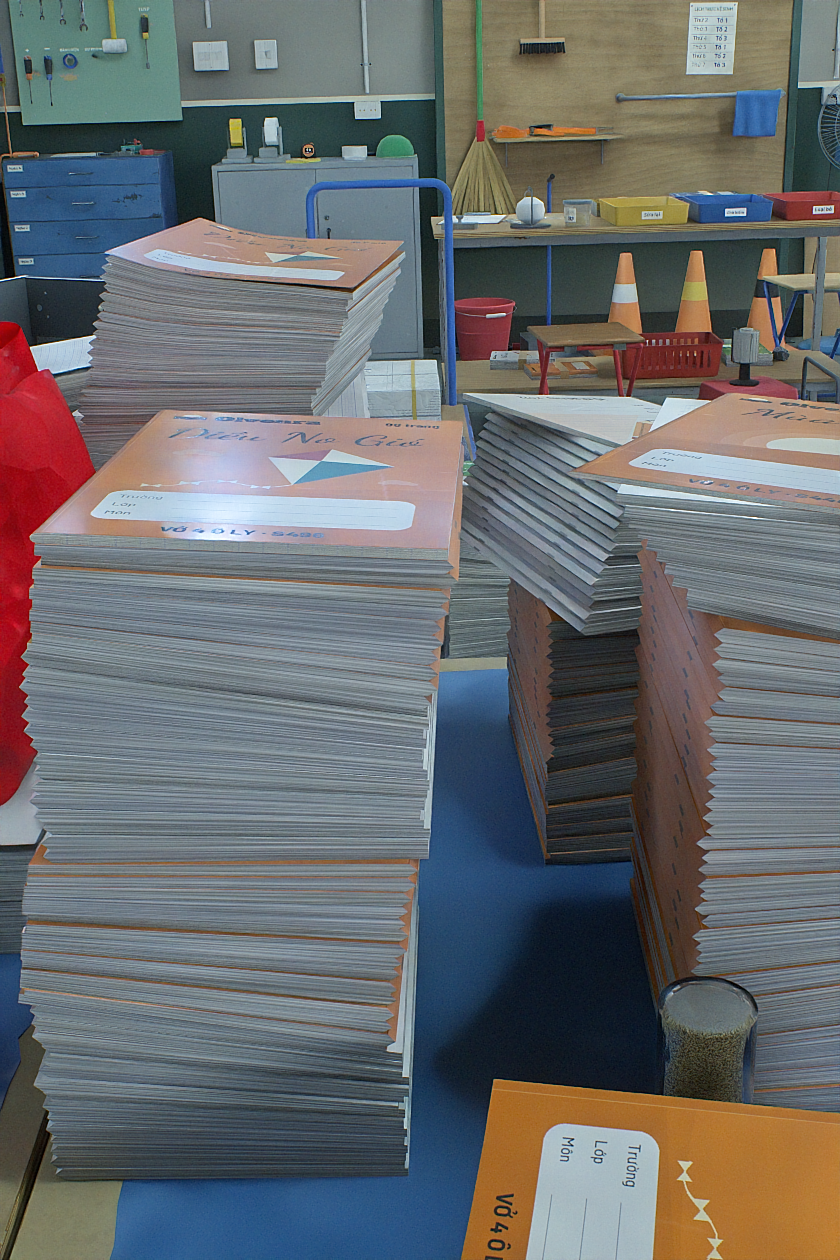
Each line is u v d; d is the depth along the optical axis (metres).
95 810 0.650
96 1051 0.693
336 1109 0.699
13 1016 0.848
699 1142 0.592
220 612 0.614
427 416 4.533
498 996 0.853
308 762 0.639
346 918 0.659
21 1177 0.725
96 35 6.715
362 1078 0.696
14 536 0.920
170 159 6.847
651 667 0.825
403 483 0.695
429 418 4.533
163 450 0.742
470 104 6.776
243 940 0.665
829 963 0.686
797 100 6.891
